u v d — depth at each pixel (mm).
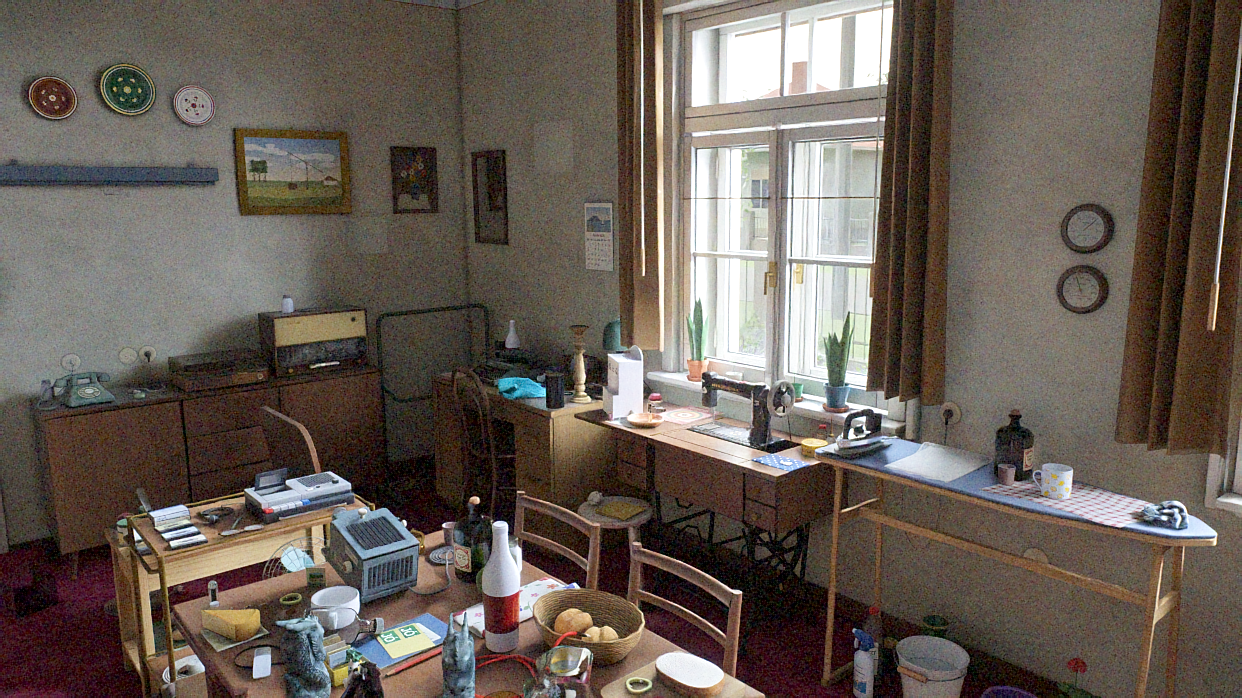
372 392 4838
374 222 5221
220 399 4323
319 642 1671
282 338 4581
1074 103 2708
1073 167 2732
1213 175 2244
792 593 3827
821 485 3223
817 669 3226
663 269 3981
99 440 4003
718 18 3828
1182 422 2348
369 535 2158
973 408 3083
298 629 1634
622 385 3788
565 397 4283
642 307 4004
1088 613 2857
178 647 3000
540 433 4075
